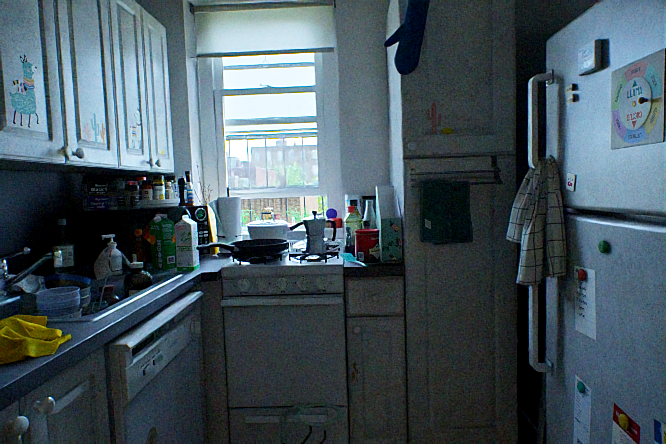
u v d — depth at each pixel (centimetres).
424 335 190.0
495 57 180.9
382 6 240.1
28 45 132.9
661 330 86.3
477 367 190.1
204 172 267.4
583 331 115.4
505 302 187.6
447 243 186.8
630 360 96.3
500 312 188.0
